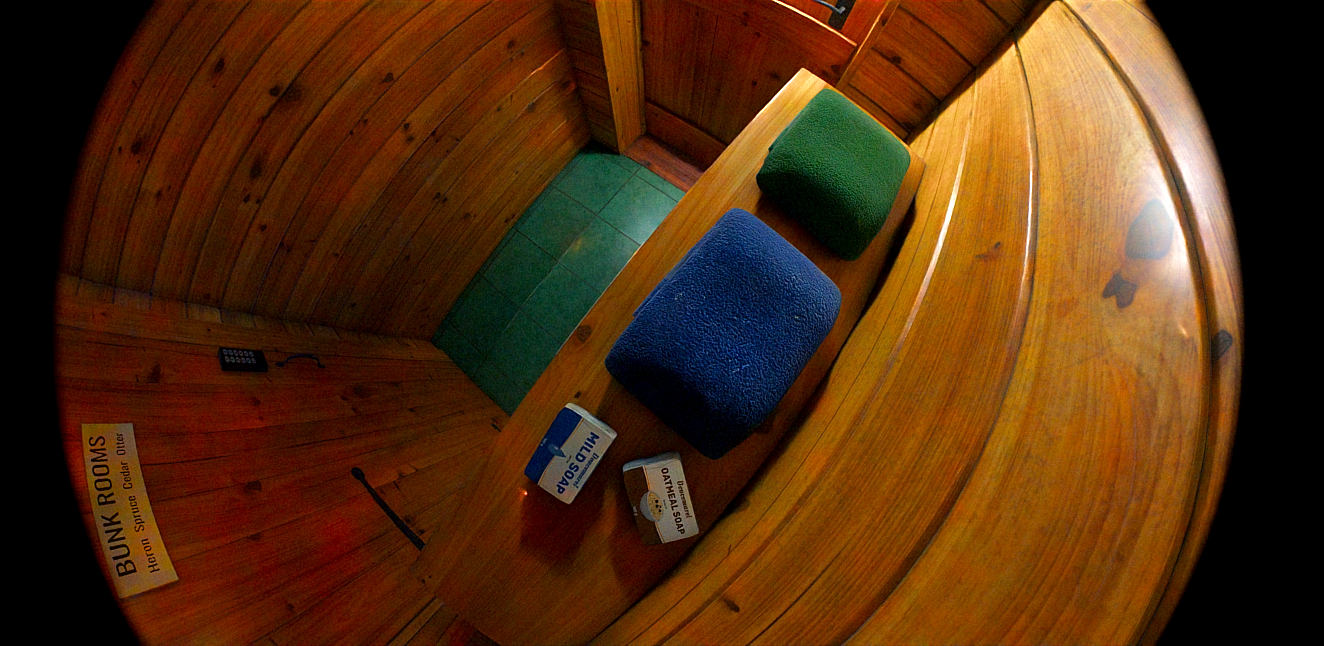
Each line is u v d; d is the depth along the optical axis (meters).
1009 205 0.160
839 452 0.242
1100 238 0.061
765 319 0.305
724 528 0.312
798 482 0.260
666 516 0.305
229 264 0.410
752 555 0.238
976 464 0.109
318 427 0.547
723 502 0.337
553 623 0.322
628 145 1.698
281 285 0.628
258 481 0.295
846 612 0.118
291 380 0.558
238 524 0.198
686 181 1.675
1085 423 0.053
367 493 0.538
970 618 0.056
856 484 0.192
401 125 0.731
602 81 1.160
